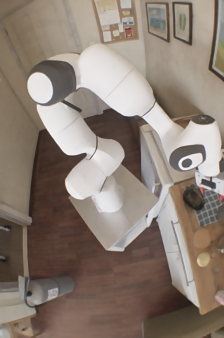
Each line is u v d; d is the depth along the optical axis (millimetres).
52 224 1643
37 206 1805
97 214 790
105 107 2423
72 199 863
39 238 1567
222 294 353
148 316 940
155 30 1146
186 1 525
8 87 1653
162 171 839
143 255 1305
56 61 244
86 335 881
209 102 858
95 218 780
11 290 902
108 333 882
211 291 426
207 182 442
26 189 1798
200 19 534
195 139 342
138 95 286
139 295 1088
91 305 1091
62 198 1806
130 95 285
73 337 866
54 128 388
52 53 1528
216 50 563
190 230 617
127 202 795
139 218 737
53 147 2311
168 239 1037
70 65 249
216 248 533
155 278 1154
